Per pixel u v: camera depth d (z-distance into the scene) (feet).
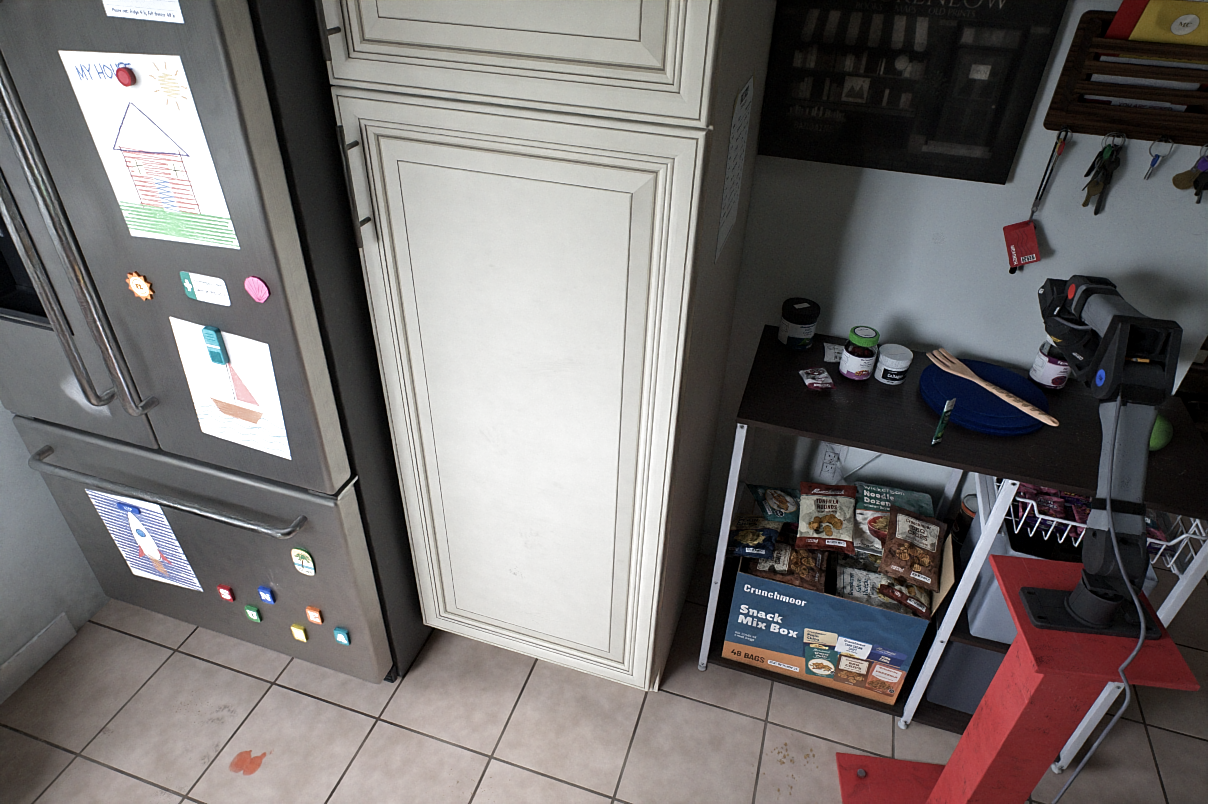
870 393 5.245
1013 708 4.210
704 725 6.148
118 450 5.268
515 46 3.483
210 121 3.506
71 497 5.830
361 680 6.394
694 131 3.423
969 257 5.321
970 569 5.083
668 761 5.892
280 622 5.894
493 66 3.552
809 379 5.247
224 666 6.474
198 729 5.997
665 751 5.958
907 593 5.542
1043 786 5.814
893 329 5.786
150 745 5.879
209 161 3.632
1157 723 6.278
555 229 3.921
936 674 6.032
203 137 3.565
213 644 6.643
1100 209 4.904
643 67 3.366
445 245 4.187
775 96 5.027
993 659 5.688
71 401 5.114
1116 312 3.848
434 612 6.197
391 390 4.929
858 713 6.275
